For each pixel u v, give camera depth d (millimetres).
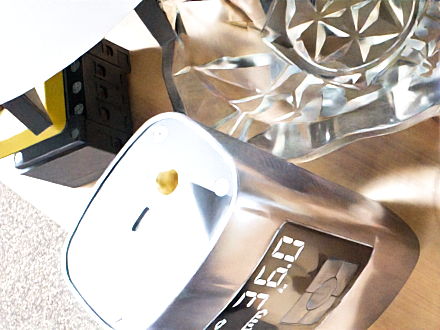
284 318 286
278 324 287
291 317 290
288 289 271
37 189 429
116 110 394
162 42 164
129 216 228
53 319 1306
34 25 121
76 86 375
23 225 1342
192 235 221
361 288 322
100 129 378
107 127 384
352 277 308
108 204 231
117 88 400
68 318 1295
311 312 300
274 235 242
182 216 223
